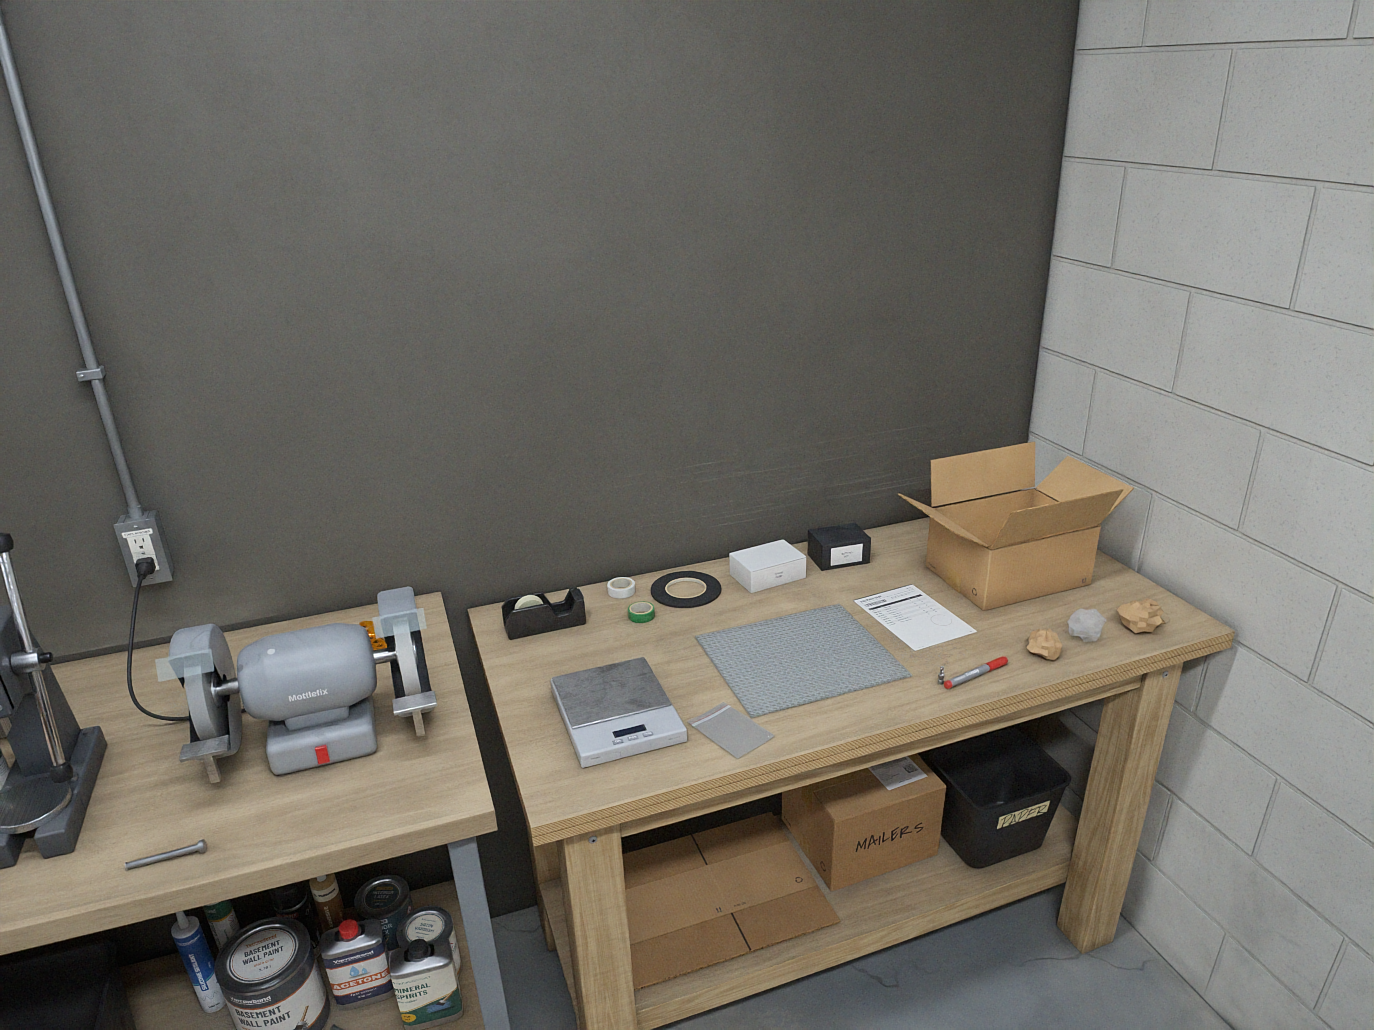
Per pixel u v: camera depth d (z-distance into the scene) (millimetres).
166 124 1347
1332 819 1548
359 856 1194
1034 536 1717
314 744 1304
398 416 1638
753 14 1573
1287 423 1512
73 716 1331
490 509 1767
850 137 1720
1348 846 1524
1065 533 1746
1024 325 2025
